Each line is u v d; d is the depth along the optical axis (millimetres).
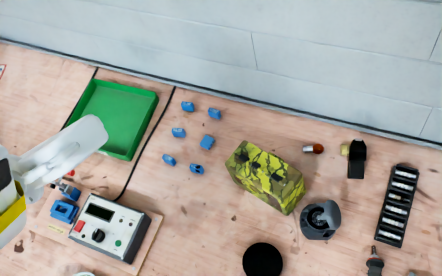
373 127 1000
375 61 800
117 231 960
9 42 1374
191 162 1064
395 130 972
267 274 882
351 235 908
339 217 867
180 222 1003
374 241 893
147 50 1097
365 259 882
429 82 794
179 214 1012
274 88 1016
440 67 751
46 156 447
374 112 942
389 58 779
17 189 462
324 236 893
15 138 1218
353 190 947
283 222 950
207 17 881
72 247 1023
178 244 981
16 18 1242
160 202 1036
